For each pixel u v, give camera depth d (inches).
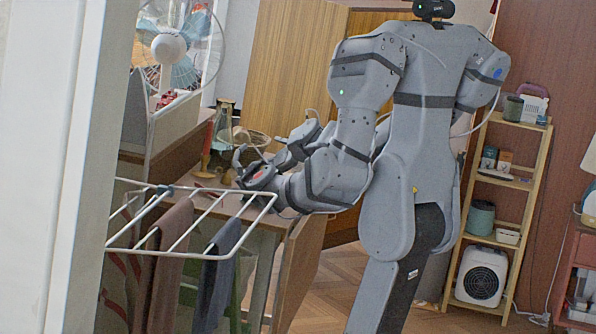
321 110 184.92
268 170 111.83
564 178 196.85
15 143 42.93
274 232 130.96
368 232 111.76
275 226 129.17
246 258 120.44
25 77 42.29
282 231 129.15
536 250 200.44
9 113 42.71
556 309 180.64
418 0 108.60
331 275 204.34
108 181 46.78
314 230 147.05
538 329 196.42
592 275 192.31
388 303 113.68
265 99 191.29
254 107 192.81
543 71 193.50
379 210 110.61
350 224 199.48
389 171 109.45
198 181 140.47
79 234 44.46
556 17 191.19
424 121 109.11
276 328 131.84
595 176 195.87
